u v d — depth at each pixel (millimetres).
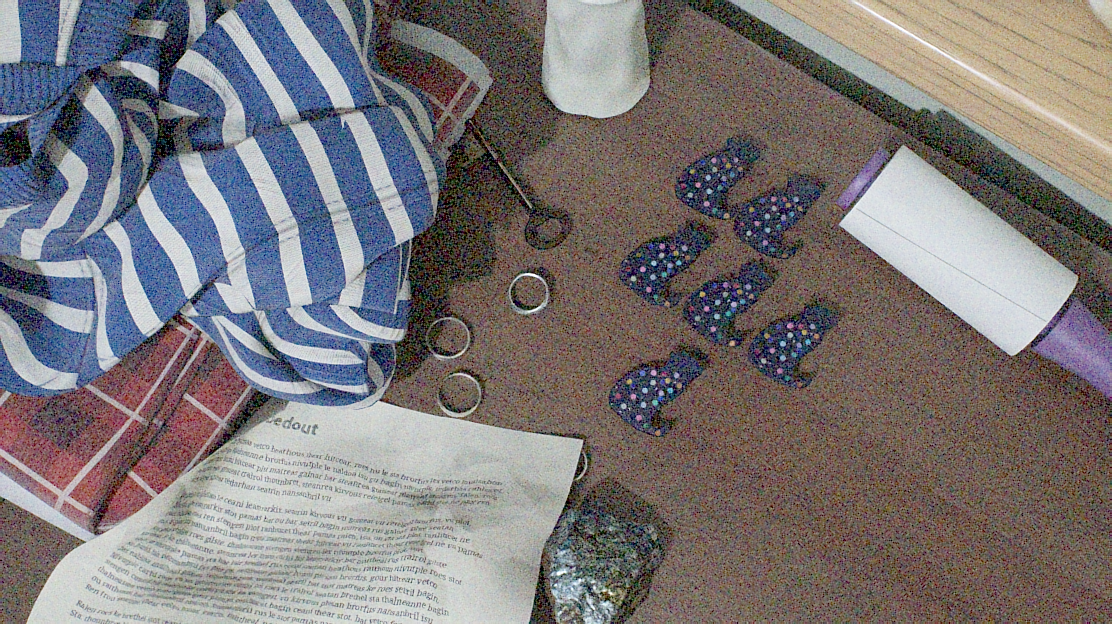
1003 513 772
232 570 742
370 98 694
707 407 785
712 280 801
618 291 800
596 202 812
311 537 747
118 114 640
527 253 805
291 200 660
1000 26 358
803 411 784
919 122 868
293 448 772
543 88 824
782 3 376
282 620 712
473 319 796
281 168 662
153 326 666
